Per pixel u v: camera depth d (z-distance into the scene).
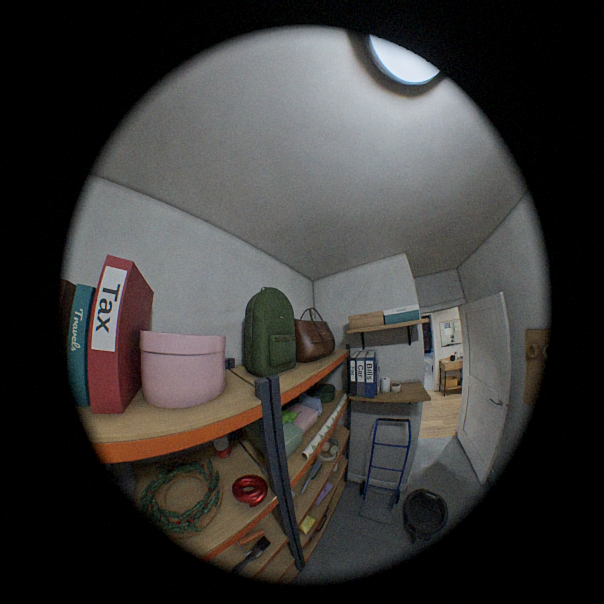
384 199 0.492
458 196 0.272
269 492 0.203
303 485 0.399
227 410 0.210
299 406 0.763
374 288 1.124
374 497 0.477
